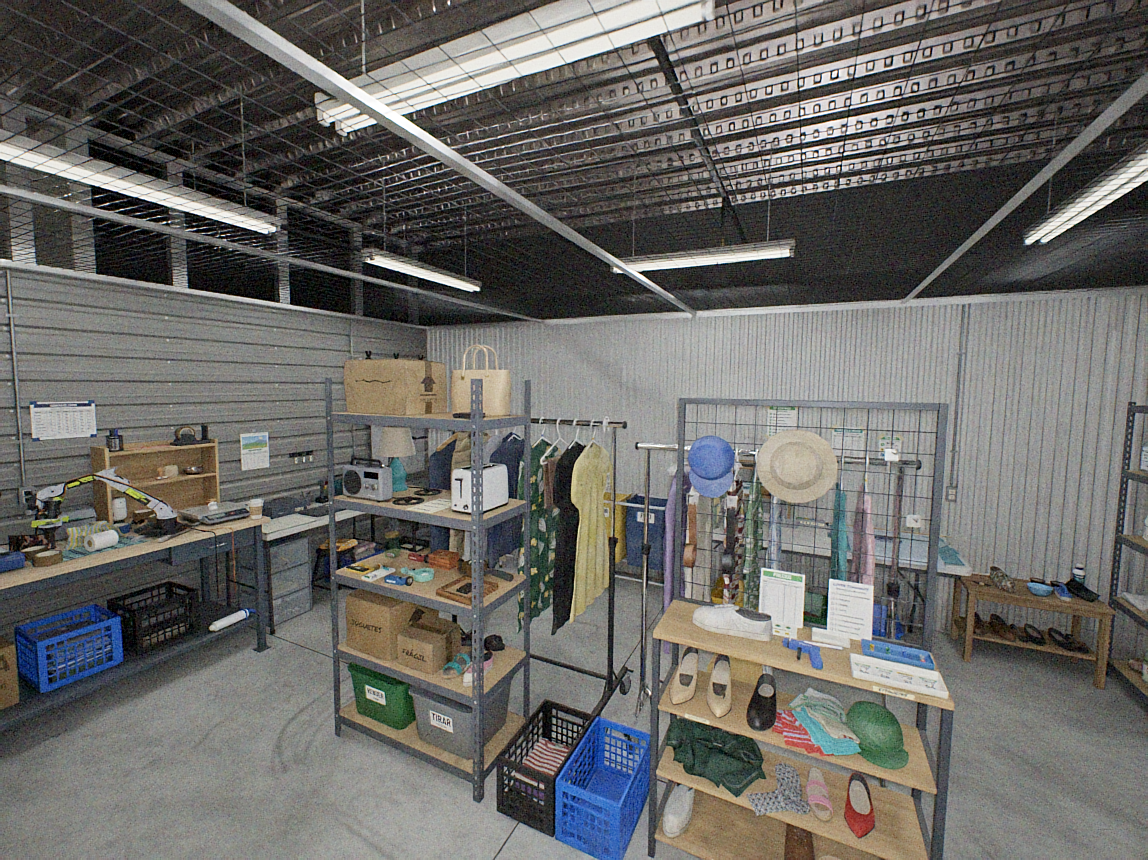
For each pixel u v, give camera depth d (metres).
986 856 1.892
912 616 3.586
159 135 3.076
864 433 3.758
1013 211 3.375
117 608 2.905
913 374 3.607
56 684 2.536
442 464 2.794
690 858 1.872
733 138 3.040
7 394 2.700
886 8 2.081
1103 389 3.163
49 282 2.833
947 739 1.428
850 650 1.691
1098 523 3.205
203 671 3.045
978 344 3.426
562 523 2.536
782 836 1.859
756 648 1.698
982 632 3.239
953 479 3.541
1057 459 3.284
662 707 1.815
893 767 1.527
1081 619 3.214
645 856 1.878
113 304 3.091
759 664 2.814
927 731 2.578
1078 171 3.219
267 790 2.164
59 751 2.378
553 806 1.930
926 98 2.600
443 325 5.495
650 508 4.095
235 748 2.409
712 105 2.721
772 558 1.971
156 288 3.290
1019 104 2.646
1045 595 3.086
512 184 3.775
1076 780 2.265
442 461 2.797
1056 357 3.245
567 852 1.891
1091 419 3.194
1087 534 3.232
